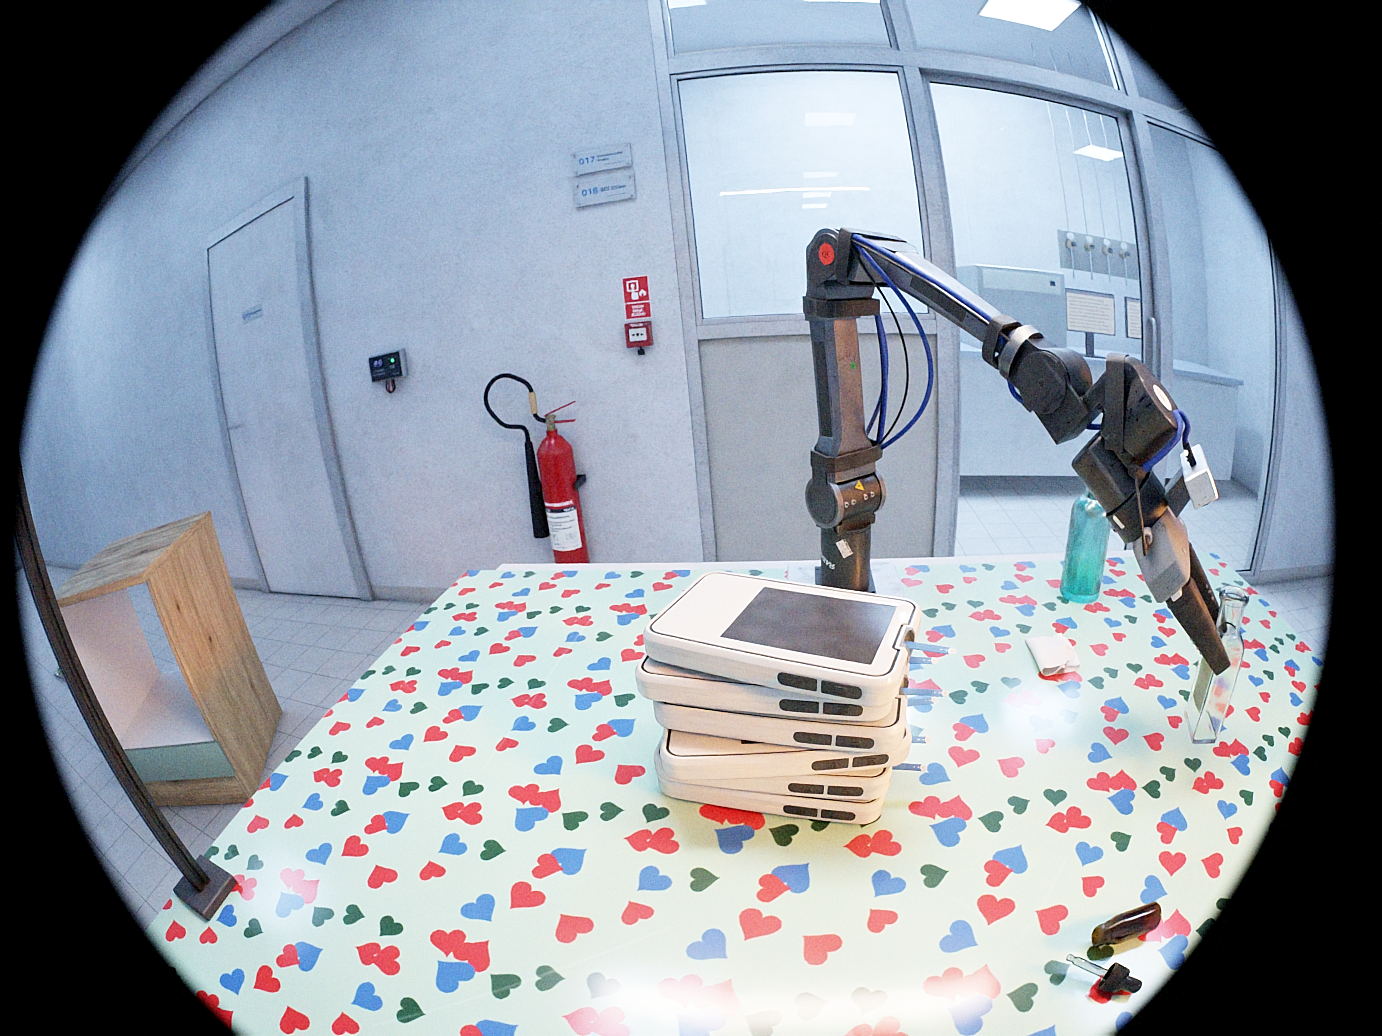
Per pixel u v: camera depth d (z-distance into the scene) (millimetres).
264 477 2782
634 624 771
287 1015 244
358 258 2243
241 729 1581
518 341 2267
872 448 701
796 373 2136
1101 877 307
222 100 1962
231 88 1927
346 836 437
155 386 2792
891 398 2096
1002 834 382
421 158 2025
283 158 2089
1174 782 358
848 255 550
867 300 633
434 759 545
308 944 315
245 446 2740
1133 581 690
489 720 604
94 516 3578
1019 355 437
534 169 1988
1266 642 469
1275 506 1744
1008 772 443
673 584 865
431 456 2532
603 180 1958
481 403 2394
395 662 721
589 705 620
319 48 1818
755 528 2389
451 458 2516
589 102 1848
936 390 2047
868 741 390
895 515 2255
